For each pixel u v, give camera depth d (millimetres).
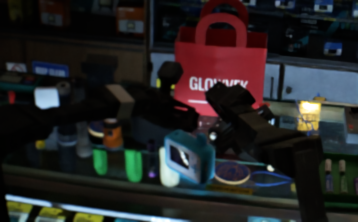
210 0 1585
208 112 1619
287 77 2833
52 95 1452
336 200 1347
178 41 1519
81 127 1330
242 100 1221
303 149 1030
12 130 852
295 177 1003
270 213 1321
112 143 1401
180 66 1269
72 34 2735
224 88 1261
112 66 1534
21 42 2743
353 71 2831
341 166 1459
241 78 1584
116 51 2768
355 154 1496
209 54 1543
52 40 2723
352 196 1344
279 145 1002
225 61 1558
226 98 1230
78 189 1280
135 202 1299
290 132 1102
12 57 2775
